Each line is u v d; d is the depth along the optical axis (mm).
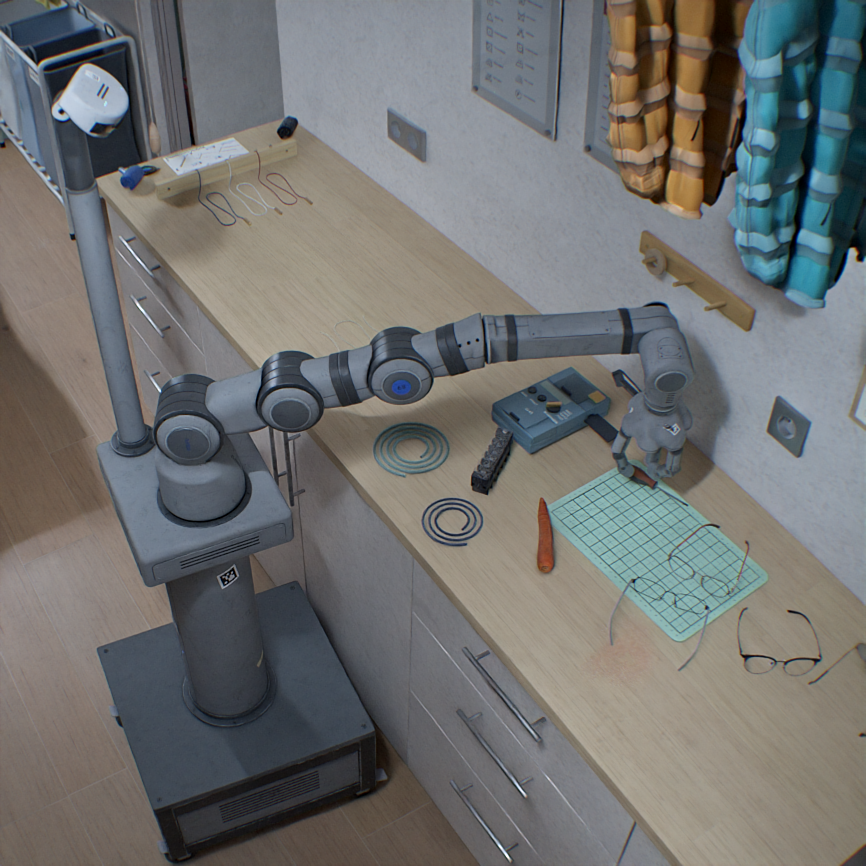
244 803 2375
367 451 2077
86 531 3218
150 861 2493
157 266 2680
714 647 1724
